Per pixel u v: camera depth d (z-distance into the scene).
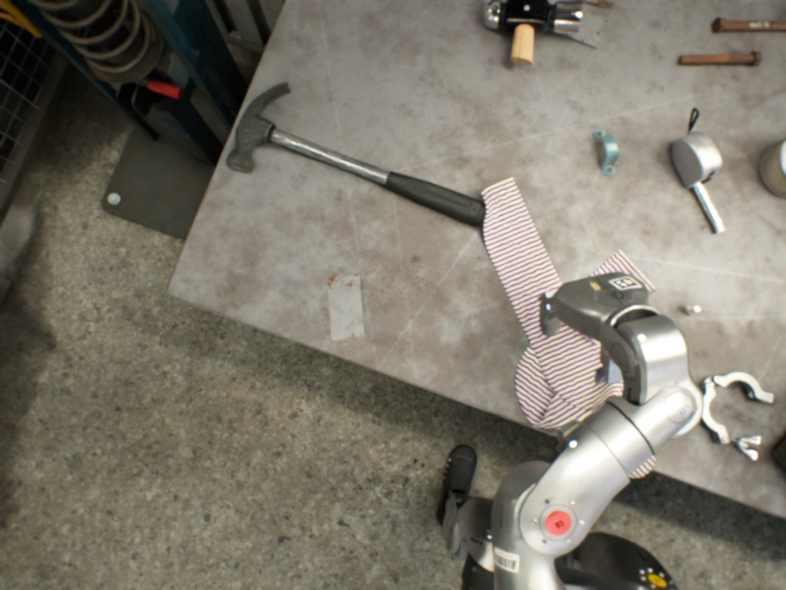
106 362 1.725
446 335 0.834
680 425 0.563
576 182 0.860
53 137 1.807
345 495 1.680
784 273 0.844
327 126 0.871
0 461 1.693
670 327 0.568
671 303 0.839
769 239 0.850
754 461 0.813
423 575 1.654
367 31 0.889
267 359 1.726
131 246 1.766
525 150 0.866
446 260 0.847
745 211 0.855
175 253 1.763
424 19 0.891
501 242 0.848
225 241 0.851
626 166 0.863
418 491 1.681
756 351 0.831
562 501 0.550
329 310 0.833
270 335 1.734
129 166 1.783
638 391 0.575
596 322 0.627
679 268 0.845
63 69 1.696
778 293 0.841
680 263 0.846
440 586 1.650
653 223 0.853
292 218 0.855
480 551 1.000
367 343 0.833
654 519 1.670
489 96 0.876
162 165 1.783
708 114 0.872
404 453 1.693
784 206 0.856
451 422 1.703
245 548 1.663
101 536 1.668
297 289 0.842
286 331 0.835
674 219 0.854
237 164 0.836
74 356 1.728
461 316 0.837
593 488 0.552
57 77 1.693
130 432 1.702
